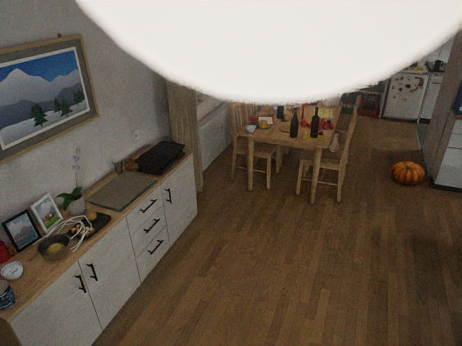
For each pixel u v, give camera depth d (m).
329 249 2.941
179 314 2.389
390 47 0.126
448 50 5.274
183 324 2.317
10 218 1.782
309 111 3.903
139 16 0.123
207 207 3.531
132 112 2.732
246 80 0.144
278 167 4.089
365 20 0.109
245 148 3.718
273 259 2.851
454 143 3.380
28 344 1.592
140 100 2.802
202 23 0.114
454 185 3.577
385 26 0.113
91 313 1.998
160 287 2.608
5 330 1.546
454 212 3.359
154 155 2.640
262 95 0.165
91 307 1.989
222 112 4.170
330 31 0.111
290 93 0.159
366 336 2.204
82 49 2.113
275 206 3.522
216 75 0.145
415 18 0.113
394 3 0.104
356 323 2.292
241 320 2.337
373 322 2.295
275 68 0.131
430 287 2.543
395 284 2.580
